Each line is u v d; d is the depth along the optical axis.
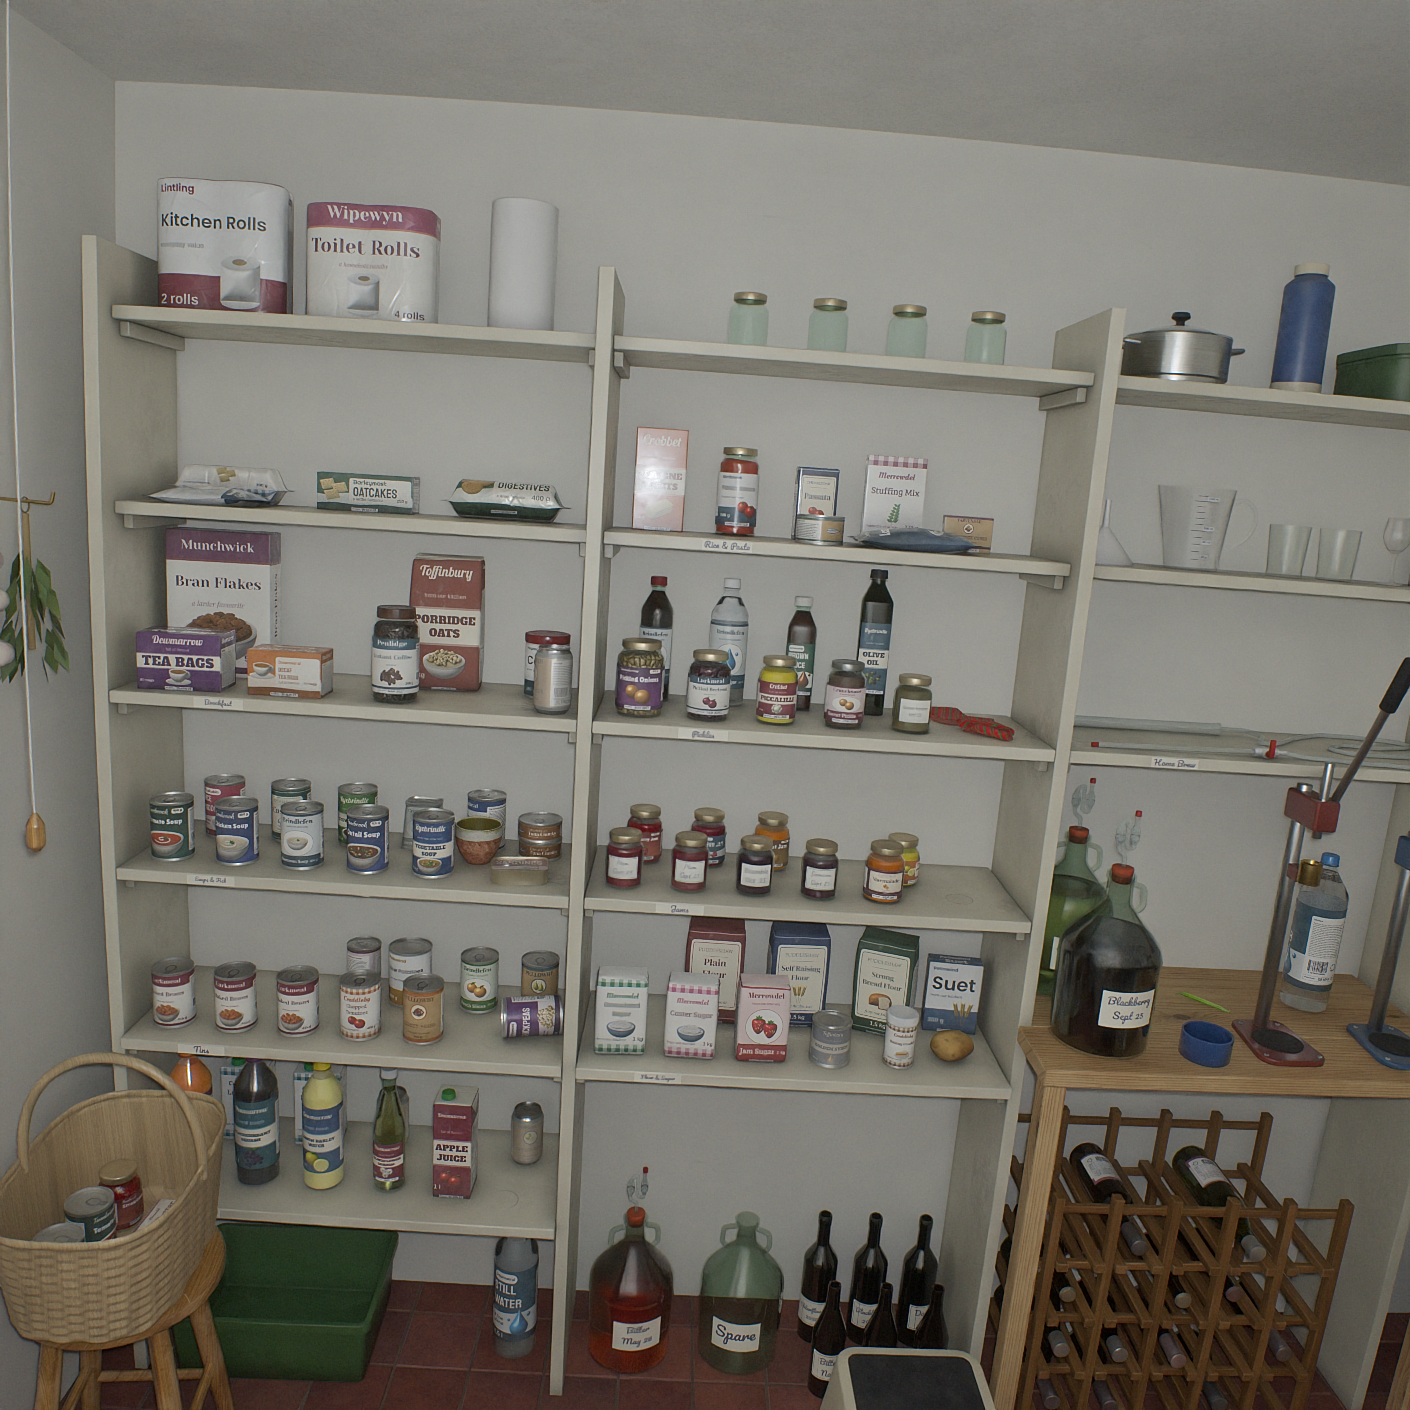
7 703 1.741
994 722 1.987
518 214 1.807
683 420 2.048
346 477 1.954
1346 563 2.125
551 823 2.082
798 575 2.109
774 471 2.070
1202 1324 2.002
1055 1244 1.971
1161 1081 1.828
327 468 2.052
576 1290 2.411
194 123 1.928
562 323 2.010
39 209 1.724
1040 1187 1.874
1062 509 1.920
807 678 2.047
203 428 2.033
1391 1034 1.989
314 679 1.867
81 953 2.015
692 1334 2.305
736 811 2.198
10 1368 1.822
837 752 2.179
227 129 1.931
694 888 1.970
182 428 2.032
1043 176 1.975
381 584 2.096
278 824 2.072
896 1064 2.027
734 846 2.213
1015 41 1.525
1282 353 1.906
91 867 2.036
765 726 1.905
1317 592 1.873
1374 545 2.119
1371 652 2.161
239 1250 2.317
